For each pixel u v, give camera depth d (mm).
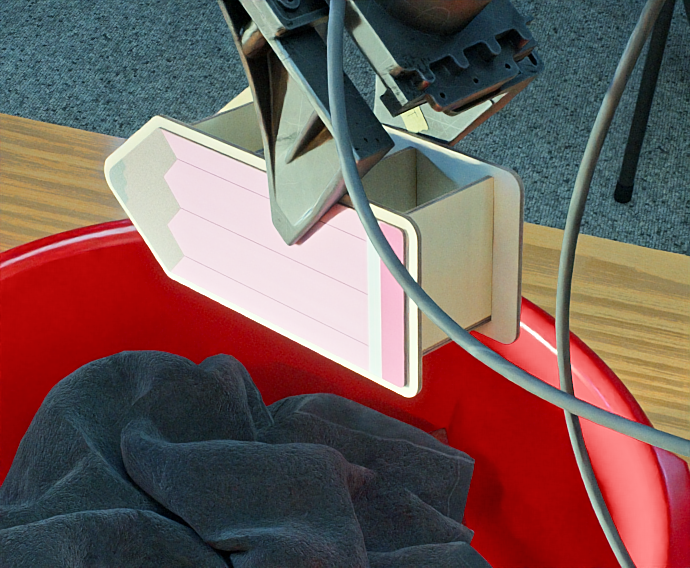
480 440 900
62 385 856
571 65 2848
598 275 1129
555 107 2738
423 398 917
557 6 3006
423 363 909
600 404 819
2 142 1187
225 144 683
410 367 646
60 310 884
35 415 864
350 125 602
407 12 602
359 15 597
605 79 2822
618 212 2522
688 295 1121
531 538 879
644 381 1048
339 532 793
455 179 676
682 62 2890
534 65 664
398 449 873
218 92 2681
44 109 2598
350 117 604
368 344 657
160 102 2643
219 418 834
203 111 2634
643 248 1157
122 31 2802
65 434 838
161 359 834
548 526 864
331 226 649
